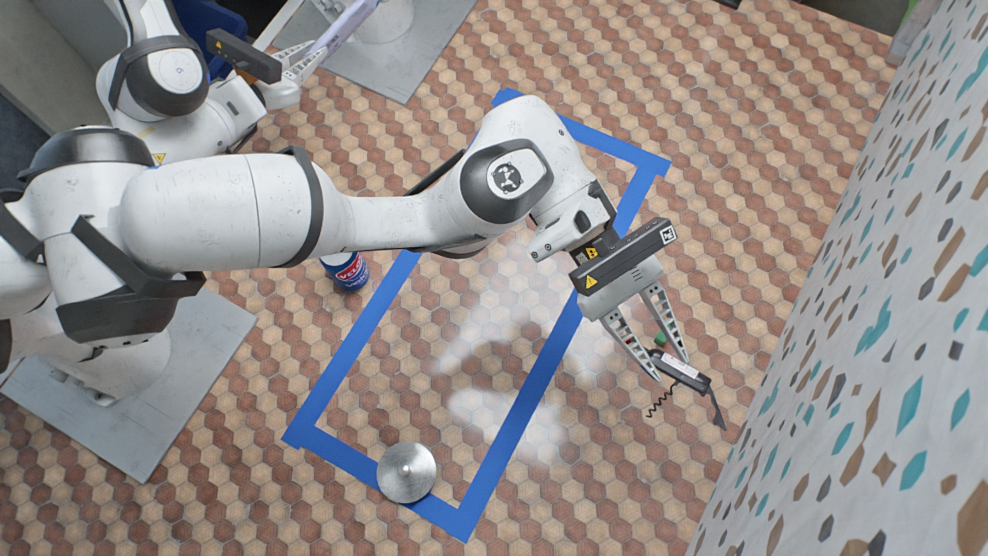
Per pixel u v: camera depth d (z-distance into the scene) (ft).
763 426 3.225
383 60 4.652
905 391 1.830
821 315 3.177
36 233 2.243
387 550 3.614
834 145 4.300
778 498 2.457
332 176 4.400
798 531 2.099
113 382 3.781
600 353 3.919
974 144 2.258
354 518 3.677
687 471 3.676
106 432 3.871
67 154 2.197
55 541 3.712
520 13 4.770
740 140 4.345
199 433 3.875
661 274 2.841
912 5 5.320
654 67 4.564
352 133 4.503
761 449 3.048
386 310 4.071
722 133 4.368
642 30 4.671
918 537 1.408
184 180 2.083
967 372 1.547
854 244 3.226
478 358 3.944
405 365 3.951
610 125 4.428
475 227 2.591
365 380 3.933
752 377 3.830
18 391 3.979
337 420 3.862
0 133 7.552
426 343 3.990
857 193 3.742
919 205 2.523
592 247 2.722
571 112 4.476
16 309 2.441
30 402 3.953
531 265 4.124
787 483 2.440
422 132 4.480
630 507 3.628
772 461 2.775
